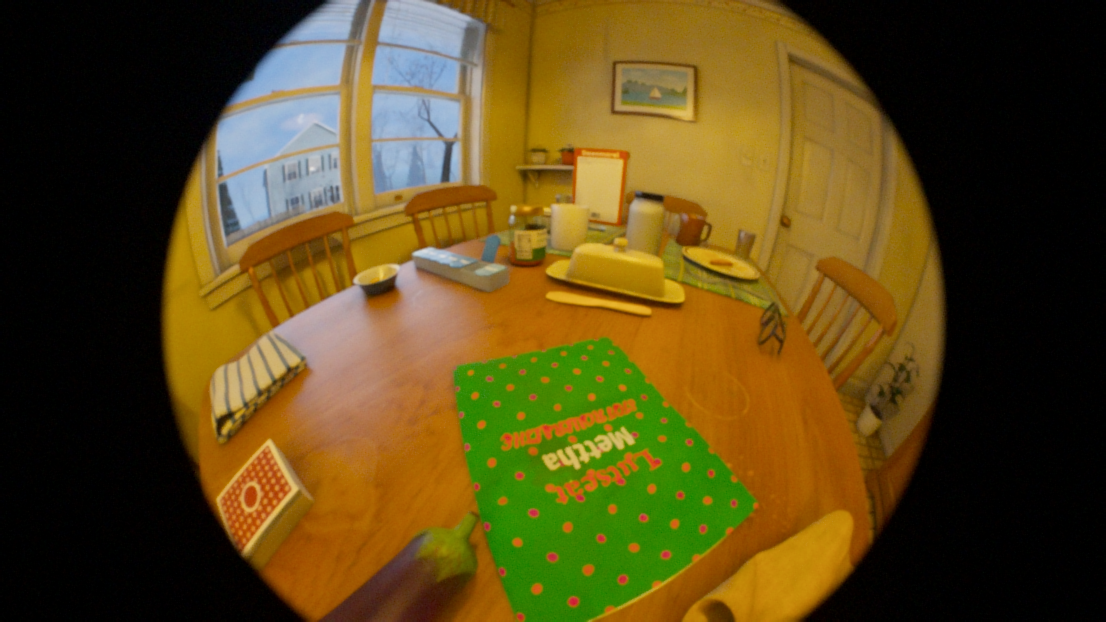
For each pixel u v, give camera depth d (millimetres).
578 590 79
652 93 1001
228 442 82
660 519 112
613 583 82
